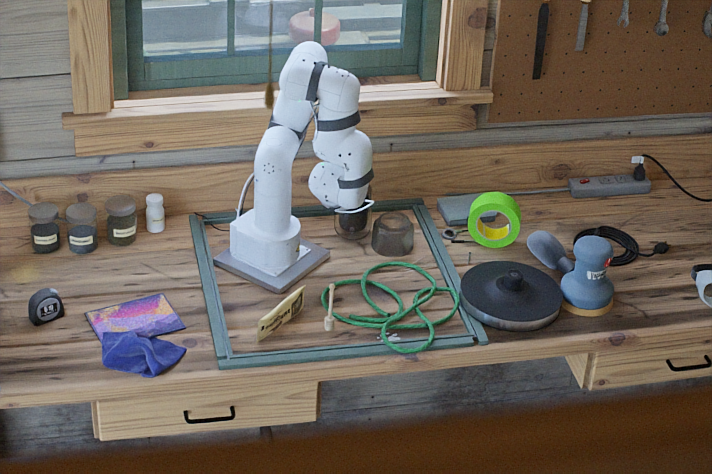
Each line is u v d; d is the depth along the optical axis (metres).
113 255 3.011
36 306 2.754
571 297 2.890
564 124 3.296
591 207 3.264
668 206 3.285
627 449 0.534
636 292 2.975
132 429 2.740
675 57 3.214
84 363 2.691
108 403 2.690
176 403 2.725
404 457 0.527
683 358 2.948
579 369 2.963
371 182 3.218
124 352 2.677
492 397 3.739
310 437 0.534
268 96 1.748
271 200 2.887
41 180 3.036
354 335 2.807
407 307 2.896
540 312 2.839
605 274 2.889
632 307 2.927
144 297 2.879
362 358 2.745
